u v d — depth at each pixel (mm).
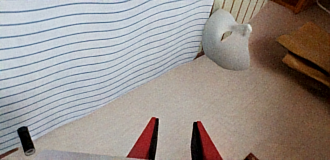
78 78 421
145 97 619
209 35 568
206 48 594
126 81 523
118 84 511
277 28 951
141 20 433
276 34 914
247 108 614
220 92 652
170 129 549
